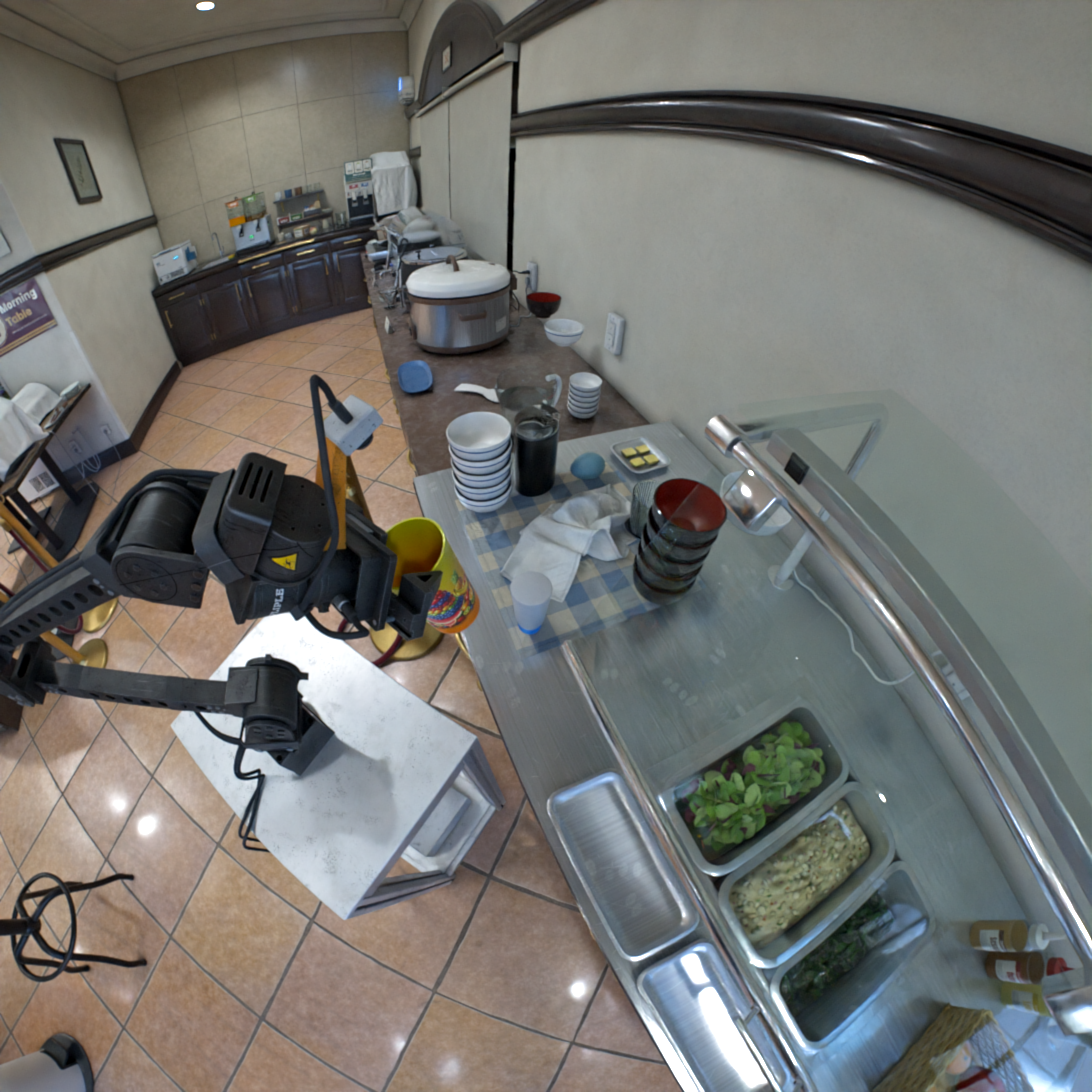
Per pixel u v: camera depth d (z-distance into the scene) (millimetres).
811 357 659
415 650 1556
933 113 242
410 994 812
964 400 419
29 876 630
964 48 163
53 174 942
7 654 213
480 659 671
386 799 506
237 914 858
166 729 1210
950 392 436
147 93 1387
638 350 1157
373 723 573
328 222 3369
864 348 550
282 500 233
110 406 1952
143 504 205
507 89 1134
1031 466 347
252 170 2513
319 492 259
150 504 206
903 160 317
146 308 2392
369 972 838
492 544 819
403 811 498
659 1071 672
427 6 1474
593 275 1219
